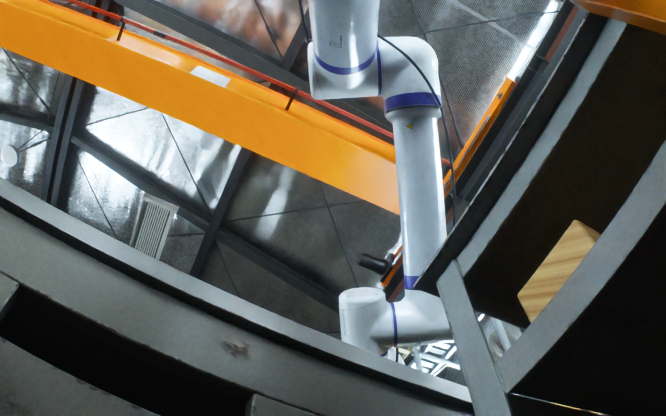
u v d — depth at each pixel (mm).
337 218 7363
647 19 279
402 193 1019
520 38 5726
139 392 590
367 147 5759
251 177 7466
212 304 514
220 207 7463
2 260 395
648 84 487
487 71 6033
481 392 430
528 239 589
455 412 598
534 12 5392
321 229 7490
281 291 8089
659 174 324
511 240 588
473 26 5905
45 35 4538
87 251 477
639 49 466
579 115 508
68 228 472
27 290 395
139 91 4960
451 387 620
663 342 447
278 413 453
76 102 7487
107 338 424
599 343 436
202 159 7565
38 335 541
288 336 540
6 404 291
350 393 532
